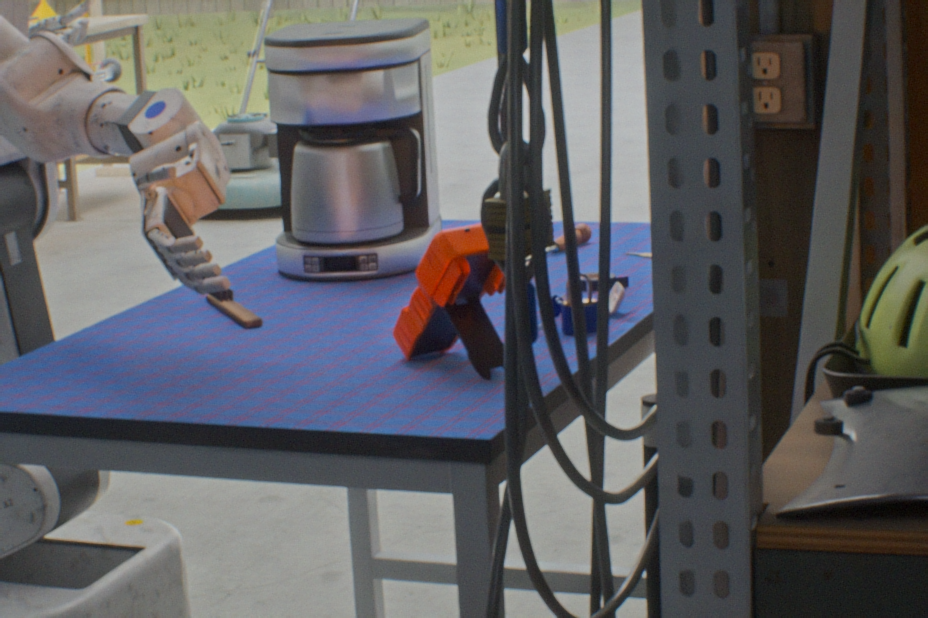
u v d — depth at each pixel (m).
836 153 2.056
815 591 1.536
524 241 1.389
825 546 1.524
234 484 4.802
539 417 1.430
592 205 8.252
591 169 9.168
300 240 3.022
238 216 8.454
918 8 2.348
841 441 1.680
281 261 3.037
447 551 4.264
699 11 2.322
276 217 8.377
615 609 1.605
